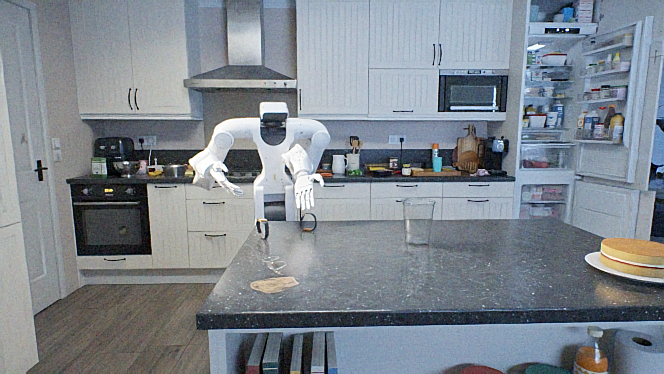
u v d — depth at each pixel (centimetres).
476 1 321.2
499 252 123.6
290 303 87.3
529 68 358.8
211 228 318.3
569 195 333.9
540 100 363.5
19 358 180.2
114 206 312.5
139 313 276.8
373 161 373.8
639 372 97.5
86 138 333.0
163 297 303.2
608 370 111.8
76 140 319.2
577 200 326.2
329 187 316.9
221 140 181.1
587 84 310.5
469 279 101.3
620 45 268.0
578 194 325.0
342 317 83.6
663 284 98.1
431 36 324.0
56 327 257.2
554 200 352.8
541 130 335.3
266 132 185.4
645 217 274.1
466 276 103.4
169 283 330.7
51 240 290.0
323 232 147.5
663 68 590.7
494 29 325.1
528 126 339.5
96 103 321.8
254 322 83.0
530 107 353.6
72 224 313.5
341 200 318.9
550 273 105.6
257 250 125.5
